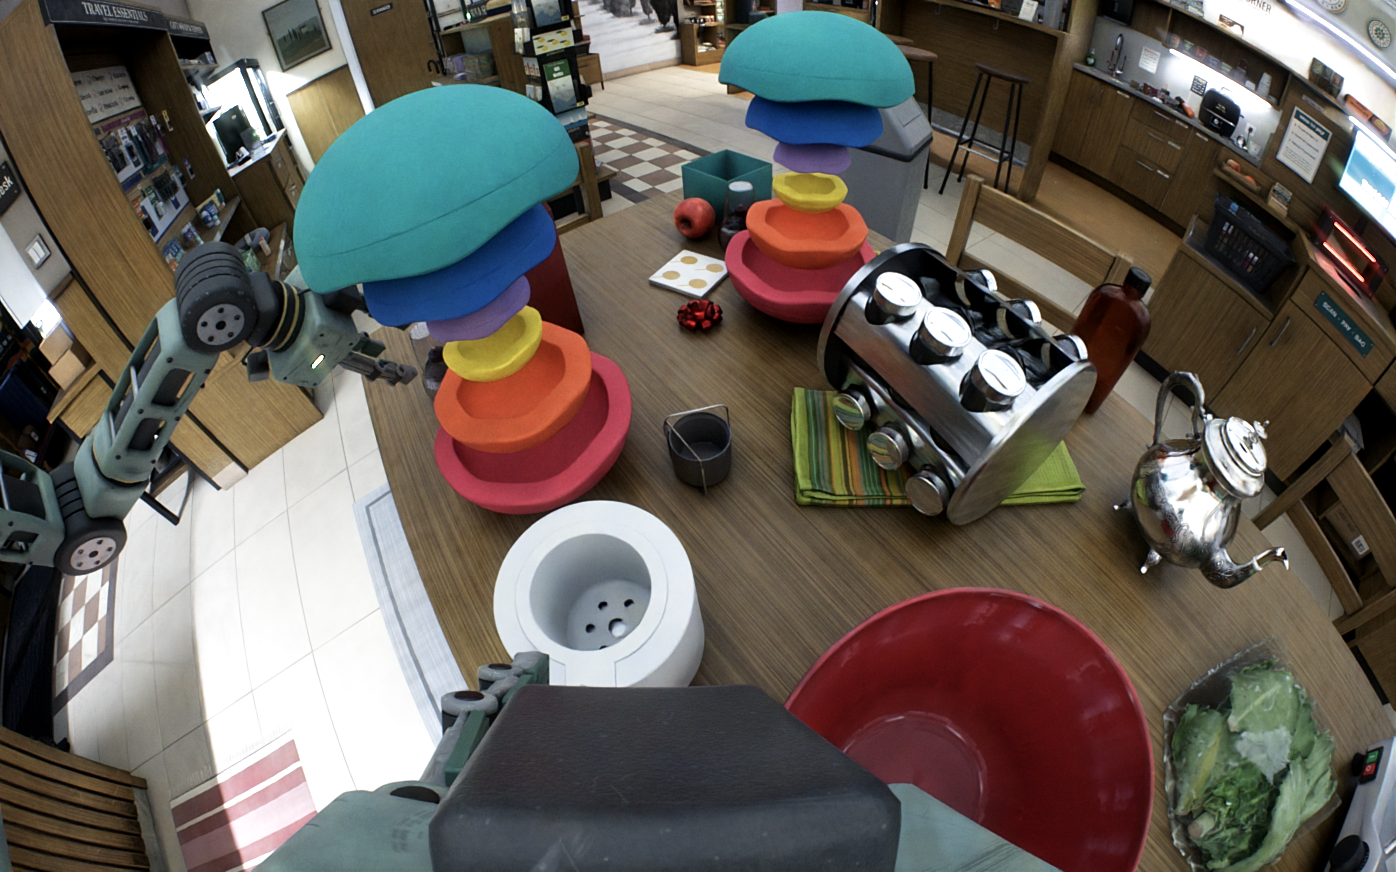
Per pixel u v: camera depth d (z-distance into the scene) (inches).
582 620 14.35
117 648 40.47
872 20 130.76
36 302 22.57
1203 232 48.40
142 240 32.29
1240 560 15.02
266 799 32.34
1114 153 98.62
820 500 19.33
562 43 59.18
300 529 54.62
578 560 13.35
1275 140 31.33
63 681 33.63
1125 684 8.95
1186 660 13.13
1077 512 18.27
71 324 28.10
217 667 41.62
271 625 45.94
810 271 27.73
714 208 32.68
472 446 16.28
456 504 20.85
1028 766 11.37
